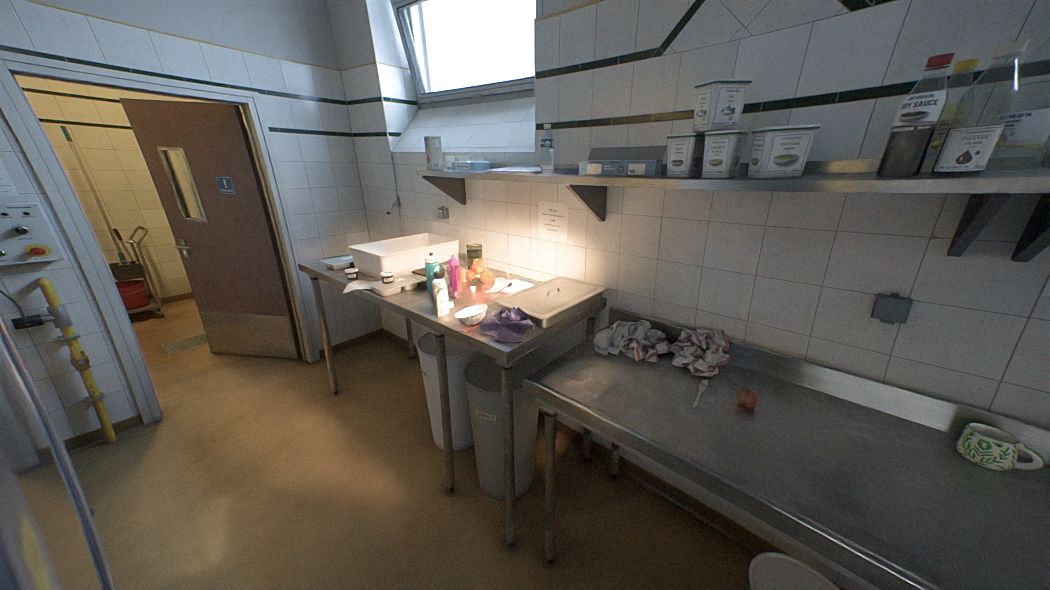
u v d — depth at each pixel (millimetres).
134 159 4512
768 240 1516
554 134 2030
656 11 1591
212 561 1903
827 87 1324
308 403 2936
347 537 1947
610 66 1757
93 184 4363
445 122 2848
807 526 987
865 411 1404
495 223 2486
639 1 1625
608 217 1936
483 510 2045
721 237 1618
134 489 2317
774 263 1522
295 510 2102
